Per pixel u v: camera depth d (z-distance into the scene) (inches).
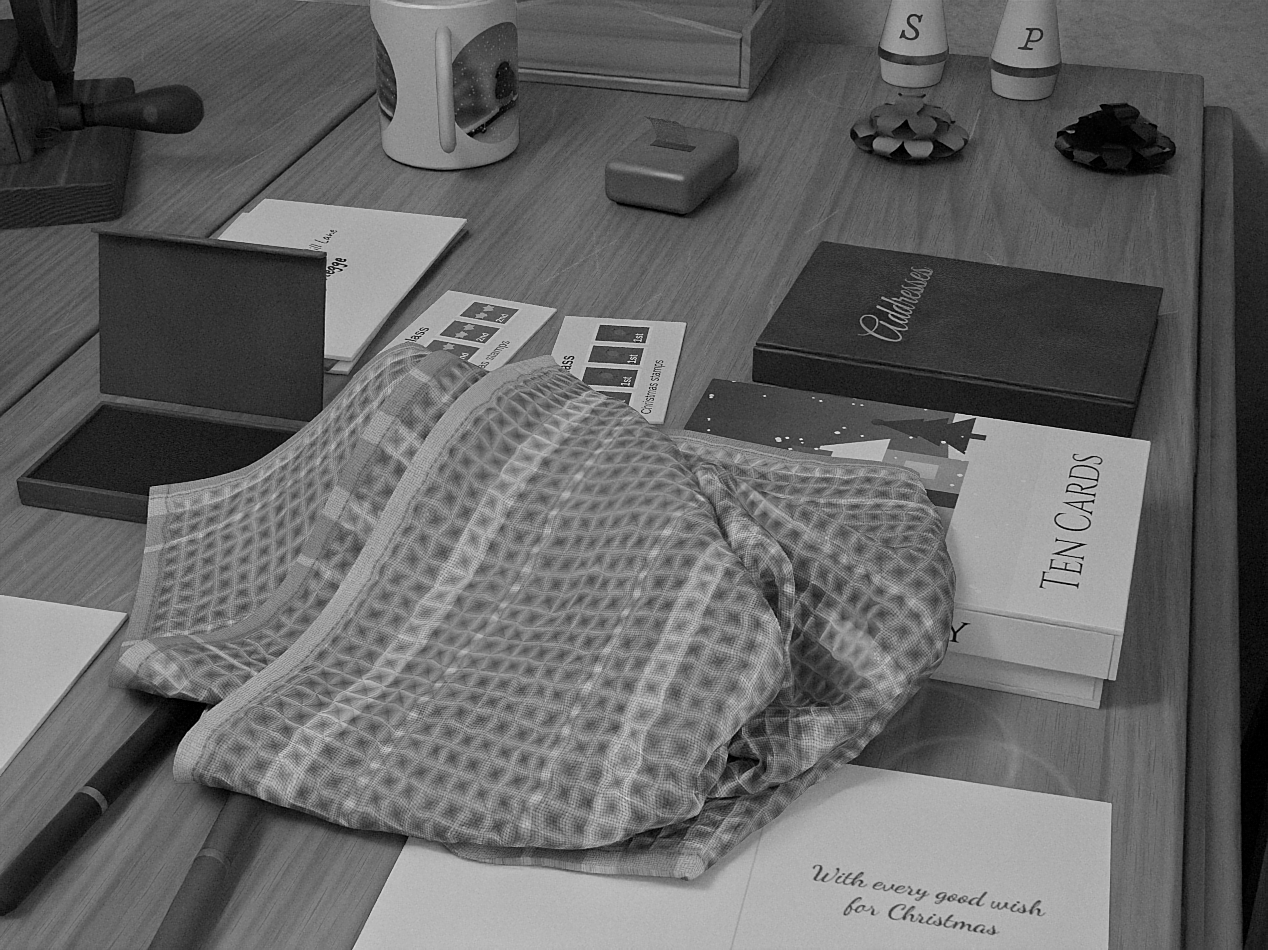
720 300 35.37
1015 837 22.40
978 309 33.35
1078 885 21.69
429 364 26.20
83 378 32.70
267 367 30.07
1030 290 34.03
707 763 22.14
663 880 21.78
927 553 24.13
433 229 37.66
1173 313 34.85
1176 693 24.89
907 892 21.60
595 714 22.12
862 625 23.80
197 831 22.59
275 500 26.99
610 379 32.49
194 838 22.48
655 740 21.54
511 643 23.77
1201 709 25.92
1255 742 54.08
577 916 21.27
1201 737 25.39
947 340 32.29
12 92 38.67
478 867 21.97
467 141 40.65
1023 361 31.61
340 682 23.78
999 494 26.58
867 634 23.65
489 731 22.51
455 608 24.63
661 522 23.86
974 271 34.75
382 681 23.79
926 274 34.62
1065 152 41.63
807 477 26.71
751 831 22.22
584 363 33.01
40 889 21.73
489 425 26.01
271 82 46.21
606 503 24.81
